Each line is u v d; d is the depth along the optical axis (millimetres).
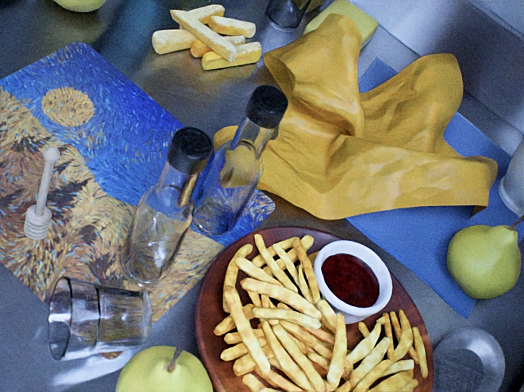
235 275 663
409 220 804
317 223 760
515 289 796
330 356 643
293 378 618
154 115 773
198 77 830
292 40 923
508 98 945
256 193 755
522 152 826
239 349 623
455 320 744
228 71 852
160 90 799
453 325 740
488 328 752
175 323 641
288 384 619
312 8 962
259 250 683
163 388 535
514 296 789
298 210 762
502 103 954
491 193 873
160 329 634
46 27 799
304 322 633
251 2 941
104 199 691
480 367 709
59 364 588
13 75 743
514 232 732
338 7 942
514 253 743
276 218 747
